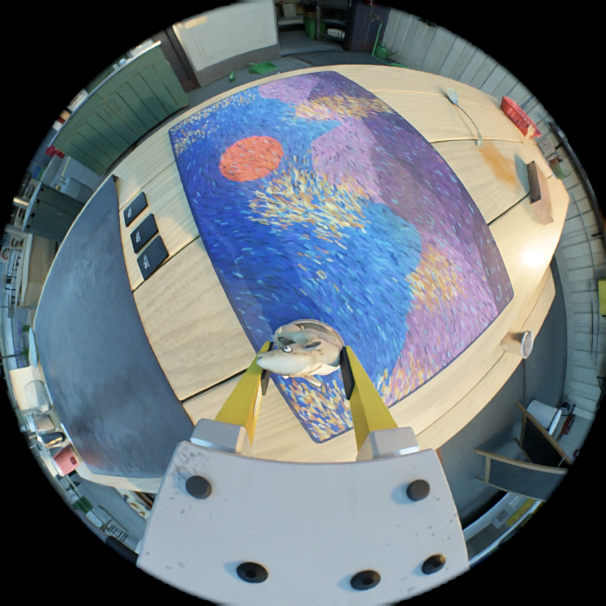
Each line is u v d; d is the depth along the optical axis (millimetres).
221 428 56
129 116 631
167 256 157
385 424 64
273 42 708
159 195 162
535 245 155
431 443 442
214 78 957
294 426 155
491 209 157
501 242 156
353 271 155
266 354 87
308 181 157
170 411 155
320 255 155
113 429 156
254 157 158
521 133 162
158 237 155
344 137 158
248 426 65
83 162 612
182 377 157
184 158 160
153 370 155
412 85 164
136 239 156
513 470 466
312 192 157
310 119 159
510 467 503
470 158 159
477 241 154
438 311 153
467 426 894
